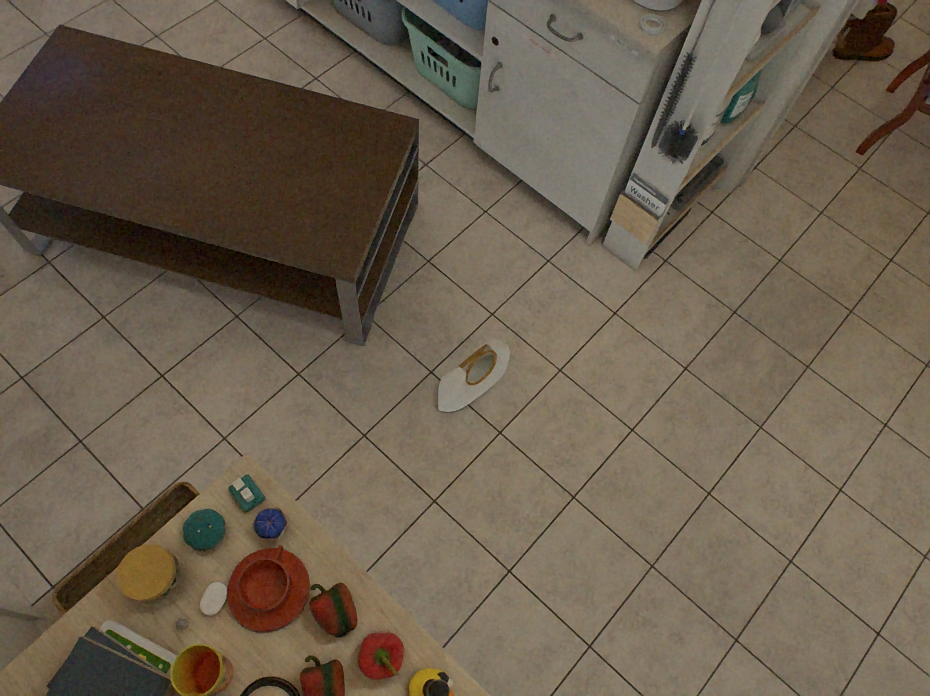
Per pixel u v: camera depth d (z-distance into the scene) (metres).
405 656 1.347
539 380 2.427
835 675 2.094
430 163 2.784
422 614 2.091
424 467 2.276
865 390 2.491
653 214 2.344
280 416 2.316
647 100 2.049
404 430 2.323
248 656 1.330
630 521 2.245
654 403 2.421
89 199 2.089
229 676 1.281
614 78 2.023
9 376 2.314
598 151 2.266
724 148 2.647
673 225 2.728
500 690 2.020
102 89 2.263
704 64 1.856
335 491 2.226
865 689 2.083
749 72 1.951
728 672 2.078
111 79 2.282
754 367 2.501
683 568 2.195
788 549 2.240
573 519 2.237
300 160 2.196
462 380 2.215
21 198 2.406
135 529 1.947
